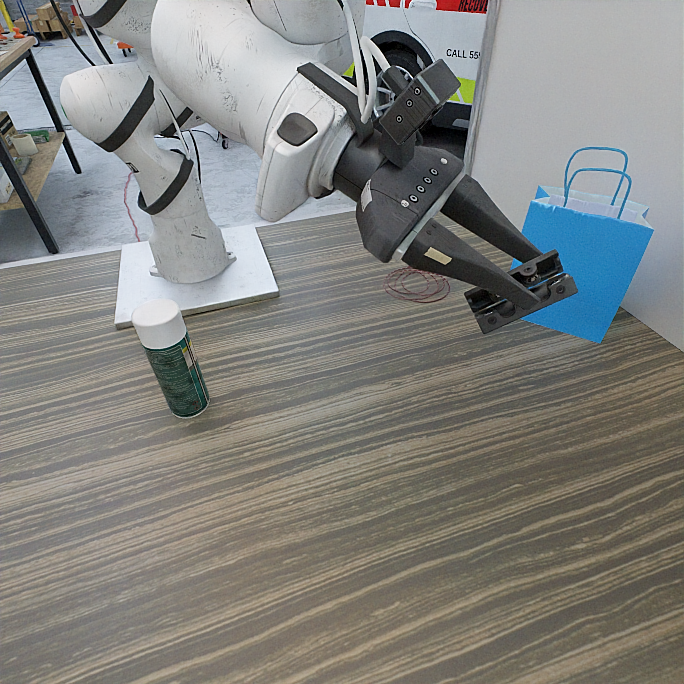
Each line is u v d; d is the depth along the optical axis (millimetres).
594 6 787
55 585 511
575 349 782
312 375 750
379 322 853
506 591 493
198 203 878
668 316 780
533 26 925
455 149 3643
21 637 474
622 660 445
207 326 857
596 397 699
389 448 636
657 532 539
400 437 650
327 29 350
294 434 659
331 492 587
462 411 684
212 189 3153
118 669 450
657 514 555
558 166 940
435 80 289
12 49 2539
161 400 717
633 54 740
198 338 831
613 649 452
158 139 4032
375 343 808
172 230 877
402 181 336
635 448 627
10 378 764
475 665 444
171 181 819
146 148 769
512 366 754
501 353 779
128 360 791
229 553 531
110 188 3204
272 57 332
